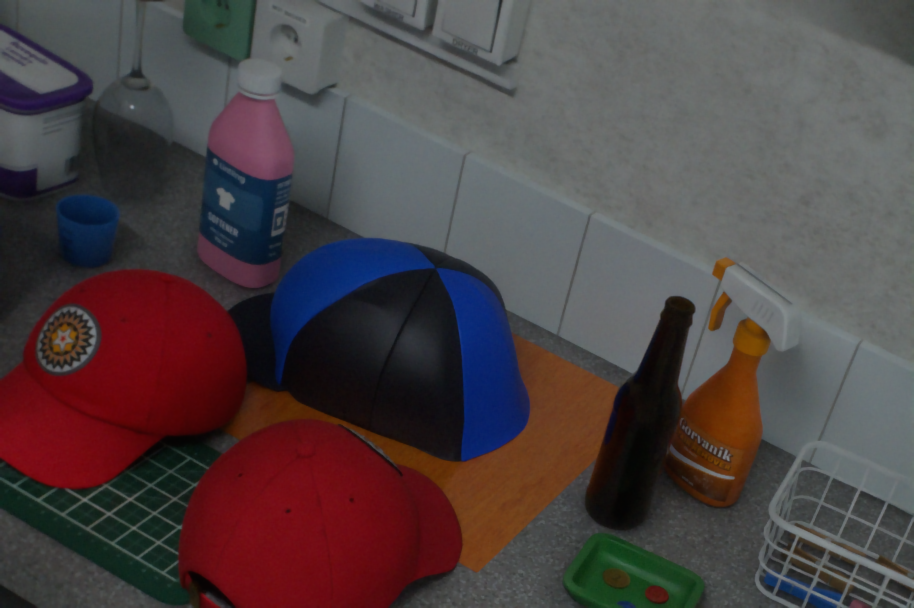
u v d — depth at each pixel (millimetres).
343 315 1392
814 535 1320
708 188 1493
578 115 1523
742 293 1367
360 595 1183
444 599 1281
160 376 1278
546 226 1583
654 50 1453
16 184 1578
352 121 1637
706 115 1458
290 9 1569
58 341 1268
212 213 1542
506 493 1409
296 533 1149
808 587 1385
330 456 1180
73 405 1268
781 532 1456
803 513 1496
